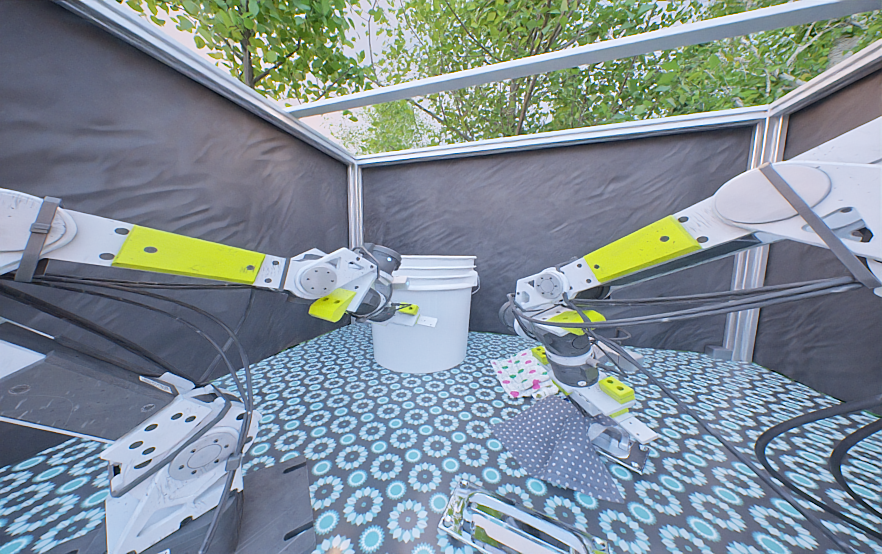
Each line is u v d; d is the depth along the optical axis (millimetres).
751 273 647
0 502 277
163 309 472
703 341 728
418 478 311
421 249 952
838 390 495
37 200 141
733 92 3894
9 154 322
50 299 354
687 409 176
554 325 211
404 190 951
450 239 919
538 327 320
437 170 907
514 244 854
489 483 305
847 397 483
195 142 505
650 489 299
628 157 739
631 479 312
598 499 286
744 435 391
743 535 250
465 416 433
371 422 415
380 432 392
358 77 1993
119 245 169
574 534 239
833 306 505
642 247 206
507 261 867
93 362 183
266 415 431
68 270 369
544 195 809
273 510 263
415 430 397
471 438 380
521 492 294
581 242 795
